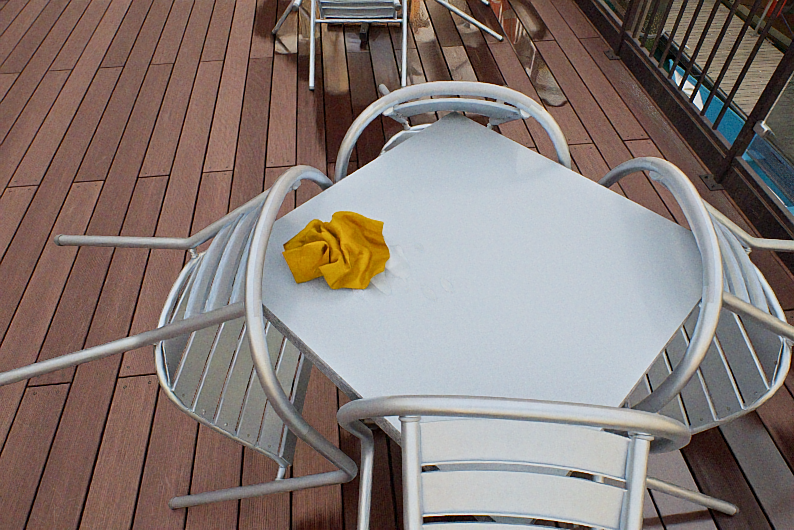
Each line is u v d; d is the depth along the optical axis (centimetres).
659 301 92.1
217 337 115.8
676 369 85.2
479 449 68.8
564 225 104.6
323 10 277.6
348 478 107.4
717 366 112.2
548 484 67.5
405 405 68.9
